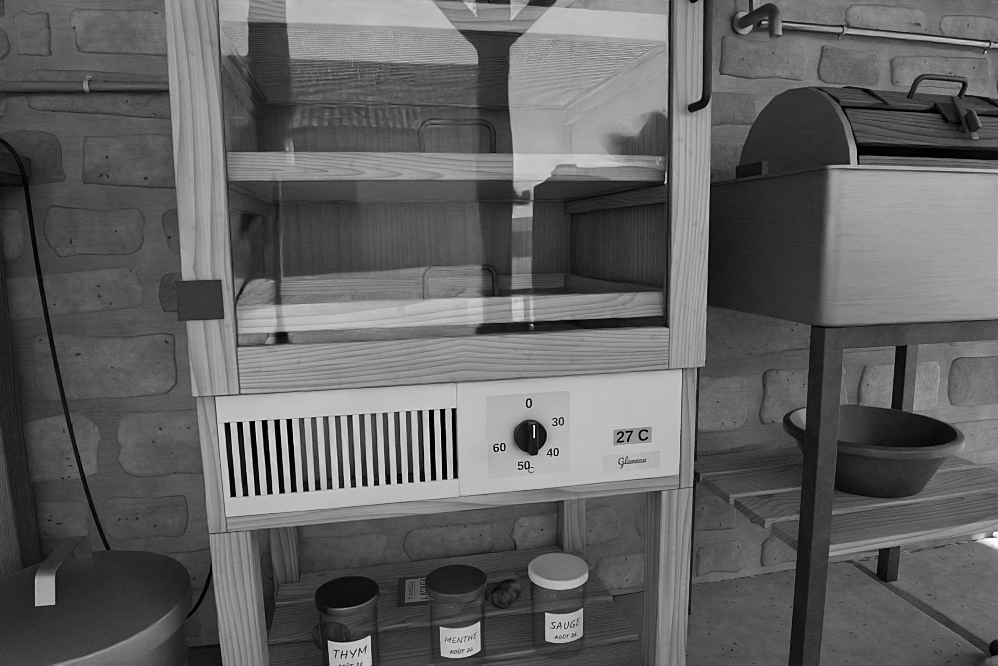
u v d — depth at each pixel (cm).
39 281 99.9
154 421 112.4
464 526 127.0
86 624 66.1
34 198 104.4
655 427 81.3
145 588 73.1
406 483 75.7
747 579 141.3
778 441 139.8
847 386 141.8
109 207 107.0
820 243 81.6
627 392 79.8
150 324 110.8
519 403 77.1
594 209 104.8
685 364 78.4
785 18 126.6
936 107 91.1
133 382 111.0
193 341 66.5
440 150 114.6
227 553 72.4
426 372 72.0
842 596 133.0
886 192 80.8
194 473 115.4
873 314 82.8
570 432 79.0
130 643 66.6
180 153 63.9
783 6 126.2
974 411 150.3
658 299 79.4
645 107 87.7
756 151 105.5
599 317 78.2
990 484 107.9
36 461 109.4
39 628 64.6
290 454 93.2
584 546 127.3
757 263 95.0
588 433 79.5
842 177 79.3
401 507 75.9
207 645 120.2
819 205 81.3
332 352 69.6
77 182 105.5
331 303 71.6
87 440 110.6
